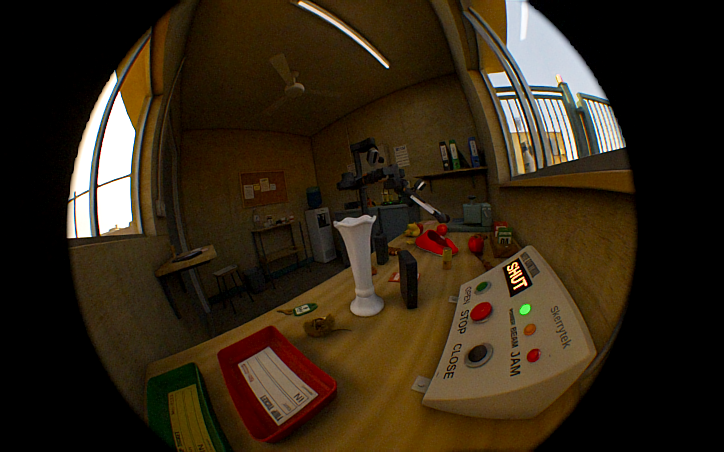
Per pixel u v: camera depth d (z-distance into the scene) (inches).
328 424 4.09
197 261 19.72
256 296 73.26
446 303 11.99
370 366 7.73
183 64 14.52
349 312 13.68
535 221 11.96
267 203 91.88
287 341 8.93
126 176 26.53
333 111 84.43
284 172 100.18
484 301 7.94
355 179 41.86
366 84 60.96
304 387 6.24
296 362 8.18
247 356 8.23
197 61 17.57
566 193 5.18
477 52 16.51
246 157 79.95
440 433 2.61
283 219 89.11
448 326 9.41
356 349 9.31
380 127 79.84
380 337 10.11
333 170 109.24
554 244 7.45
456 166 52.96
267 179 91.38
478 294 9.16
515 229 20.42
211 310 57.49
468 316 7.97
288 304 15.88
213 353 7.78
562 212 6.05
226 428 2.35
